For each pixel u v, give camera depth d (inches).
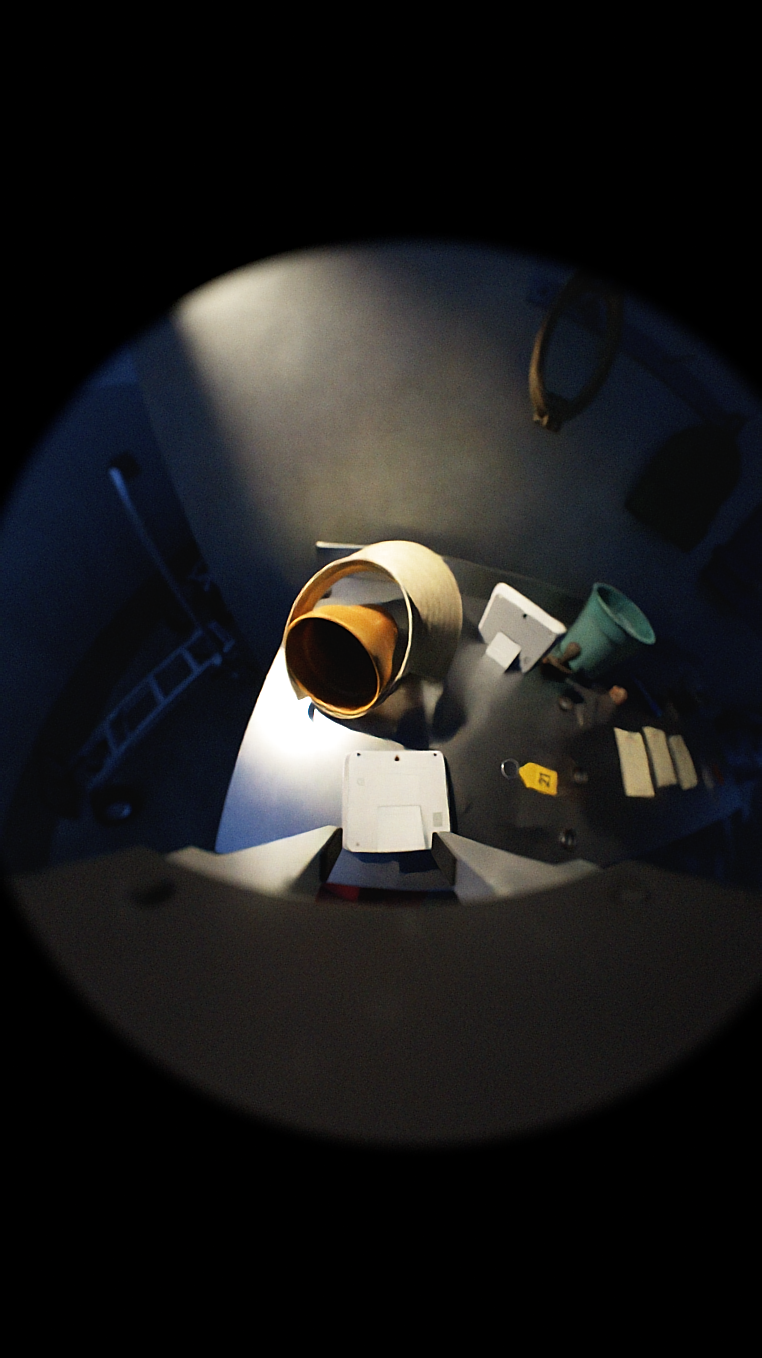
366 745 12.40
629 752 14.69
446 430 9.64
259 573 19.22
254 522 14.65
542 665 17.60
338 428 9.45
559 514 13.32
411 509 14.62
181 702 42.58
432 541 16.85
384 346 5.30
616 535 13.38
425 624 12.14
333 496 13.62
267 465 10.89
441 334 4.68
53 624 18.88
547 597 19.47
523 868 1.99
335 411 8.47
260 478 11.61
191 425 6.82
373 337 4.82
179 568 55.74
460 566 17.98
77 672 26.99
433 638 12.70
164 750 36.35
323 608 9.57
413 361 6.09
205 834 31.14
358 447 10.66
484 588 19.64
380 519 15.37
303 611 11.61
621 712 16.72
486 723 14.17
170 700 32.34
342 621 8.92
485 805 11.65
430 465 11.73
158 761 34.83
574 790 12.65
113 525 26.87
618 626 12.67
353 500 13.98
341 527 15.88
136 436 19.90
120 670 40.76
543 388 5.68
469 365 6.08
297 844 2.40
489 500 13.47
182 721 40.54
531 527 14.71
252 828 9.16
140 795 30.15
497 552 17.08
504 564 17.96
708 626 17.71
